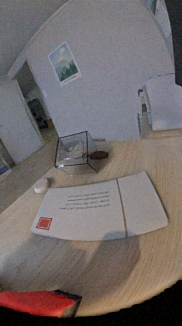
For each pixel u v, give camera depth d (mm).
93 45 962
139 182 146
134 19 533
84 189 190
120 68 941
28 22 929
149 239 62
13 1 468
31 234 129
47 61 1453
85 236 100
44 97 1899
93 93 1301
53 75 1531
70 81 1411
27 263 72
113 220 108
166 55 560
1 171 1920
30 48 1494
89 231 105
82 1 646
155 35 515
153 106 276
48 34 1169
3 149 2200
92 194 170
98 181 210
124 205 122
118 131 1333
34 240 116
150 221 78
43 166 1826
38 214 162
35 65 1637
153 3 220
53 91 1697
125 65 890
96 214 129
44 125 5043
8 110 2226
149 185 129
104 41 866
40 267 66
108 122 1369
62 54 1248
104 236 90
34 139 2681
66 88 1515
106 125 1410
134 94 989
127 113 1145
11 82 2270
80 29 915
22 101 2533
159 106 262
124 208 118
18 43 1333
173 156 155
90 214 133
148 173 162
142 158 207
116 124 1307
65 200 179
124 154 253
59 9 827
